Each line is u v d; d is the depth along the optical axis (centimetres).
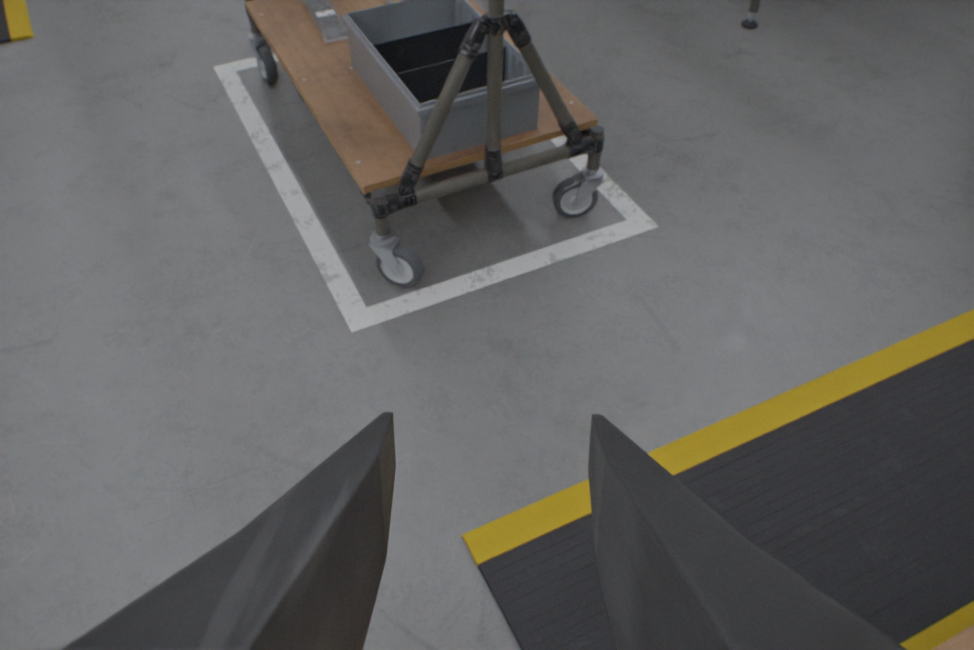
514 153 200.9
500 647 118.2
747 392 150.0
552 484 136.8
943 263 173.5
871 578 124.2
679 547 8.7
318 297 167.0
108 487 136.5
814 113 212.7
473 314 163.6
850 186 191.6
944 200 188.0
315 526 9.1
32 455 140.9
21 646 118.4
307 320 162.6
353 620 10.3
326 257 175.1
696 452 139.9
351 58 183.2
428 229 181.4
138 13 251.0
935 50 234.7
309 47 191.5
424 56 175.8
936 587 123.2
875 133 206.4
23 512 133.4
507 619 120.1
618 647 10.8
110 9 252.9
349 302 165.9
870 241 178.4
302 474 138.2
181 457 140.6
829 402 147.2
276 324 161.8
